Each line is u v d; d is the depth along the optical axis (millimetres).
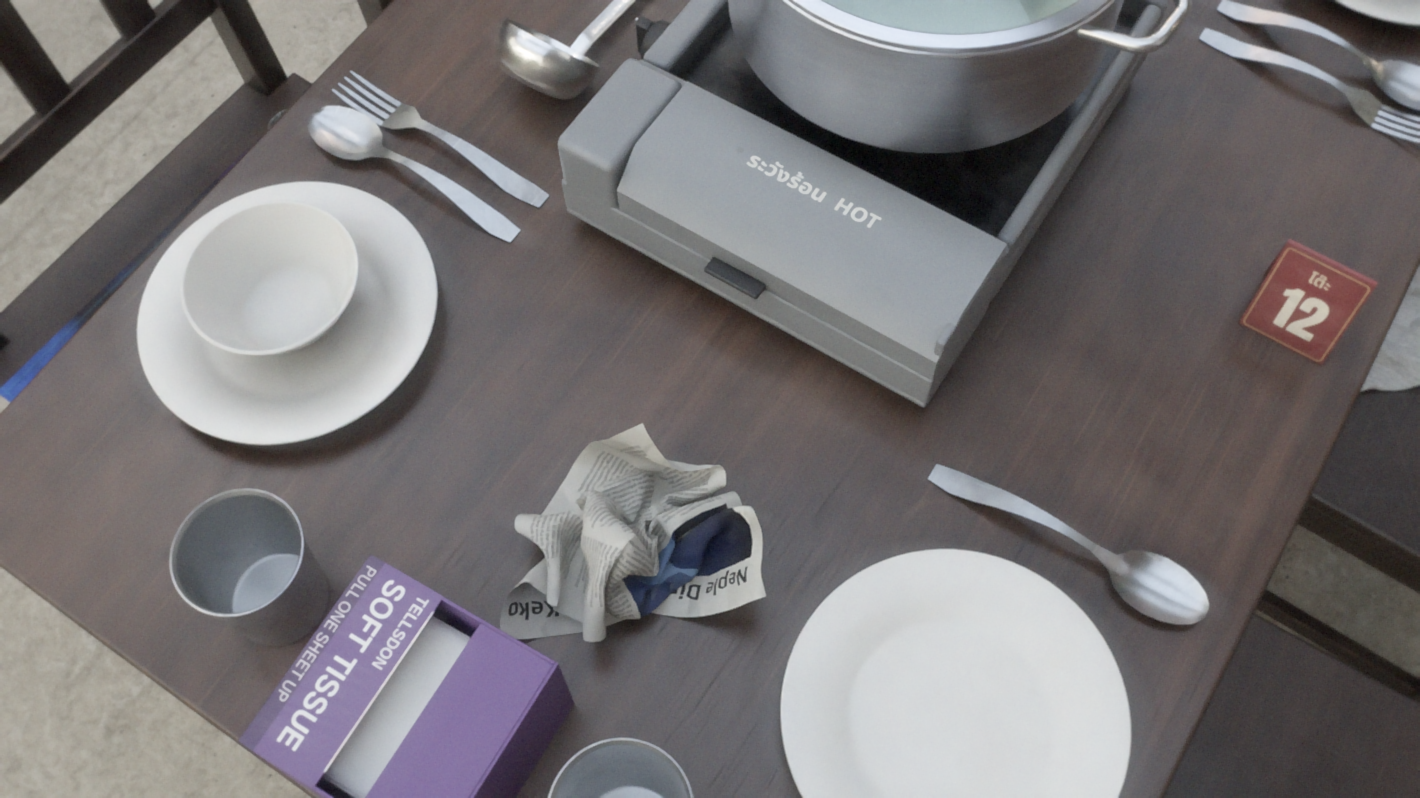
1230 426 895
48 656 1604
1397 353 1230
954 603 834
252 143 1375
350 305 936
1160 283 943
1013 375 913
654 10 1056
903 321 838
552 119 1010
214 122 1388
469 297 944
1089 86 946
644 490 864
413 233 944
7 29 1142
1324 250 954
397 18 1056
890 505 873
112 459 893
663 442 894
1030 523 866
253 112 1392
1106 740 789
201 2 1296
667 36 944
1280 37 1039
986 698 812
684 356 922
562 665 829
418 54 1039
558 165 992
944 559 837
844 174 870
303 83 1408
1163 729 808
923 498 875
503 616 825
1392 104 1010
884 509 872
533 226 969
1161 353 919
